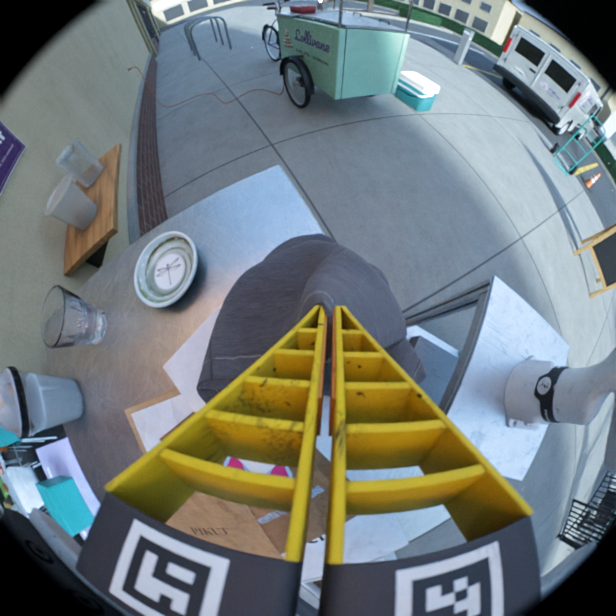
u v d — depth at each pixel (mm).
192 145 1533
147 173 1196
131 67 1038
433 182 1400
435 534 919
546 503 811
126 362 239
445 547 873
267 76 1773
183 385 230
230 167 1450
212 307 250
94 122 570
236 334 218
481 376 394
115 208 438
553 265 1270
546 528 688
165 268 252
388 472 211
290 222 268
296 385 56
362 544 185
